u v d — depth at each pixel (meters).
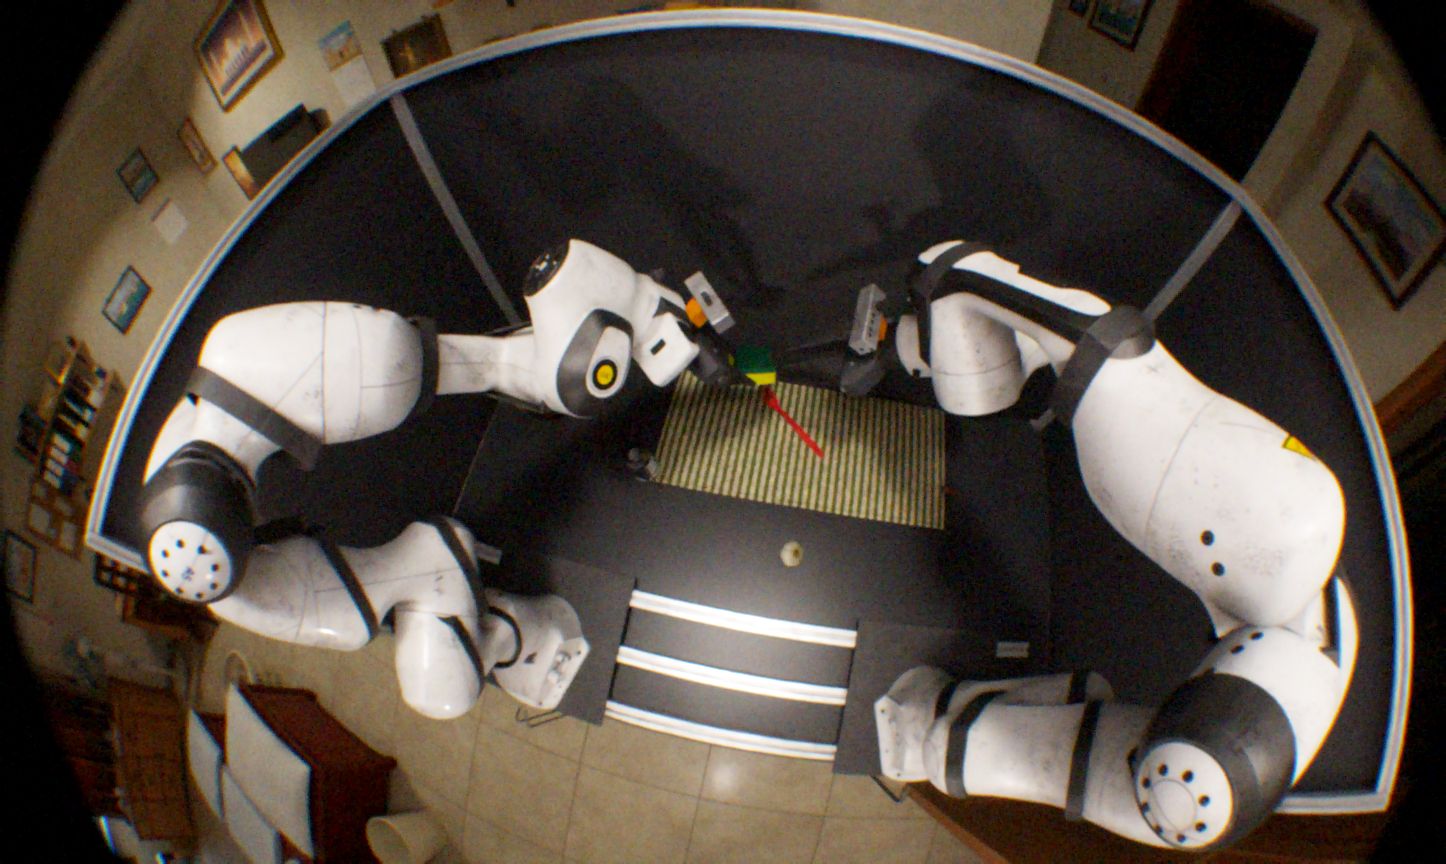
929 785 1.067
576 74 0.424
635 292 0.433
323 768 0.673
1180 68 0.811
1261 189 0.546
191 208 0.931
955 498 0.863
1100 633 0.558
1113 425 0.192
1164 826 0.076
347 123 0.341
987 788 0.287
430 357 0.311
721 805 1.107
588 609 0.734
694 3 0.657
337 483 0.513
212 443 0.133
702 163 0.547
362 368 0.222
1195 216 0.355
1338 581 0.069
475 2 0.654
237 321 0.146
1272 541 0.090
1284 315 0.241
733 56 0.393
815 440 0.922
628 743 1.205
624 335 0.420
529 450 0.920
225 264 0.241
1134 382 0.182
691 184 0.583
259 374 0.157
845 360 0.559
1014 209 0.492
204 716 0.594
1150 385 0.175
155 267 0.772
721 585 0.793
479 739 1.162
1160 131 0.278
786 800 1.114
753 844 1.034
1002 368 0.356
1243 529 0.106
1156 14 0.727
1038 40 0.589
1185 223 0.374
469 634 0.404
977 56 0.313
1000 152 0.424
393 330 0.250
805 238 0.642
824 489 0.873
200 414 0.129
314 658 1.200
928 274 0.341
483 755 1.134
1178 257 0.427
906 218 0.564
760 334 0.882
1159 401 0.168
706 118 0.480
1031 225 0.504
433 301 0.685
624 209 0.642
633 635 0.748
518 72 0.414
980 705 0.358
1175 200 0.355
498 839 0.970
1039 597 0.756
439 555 0.405
